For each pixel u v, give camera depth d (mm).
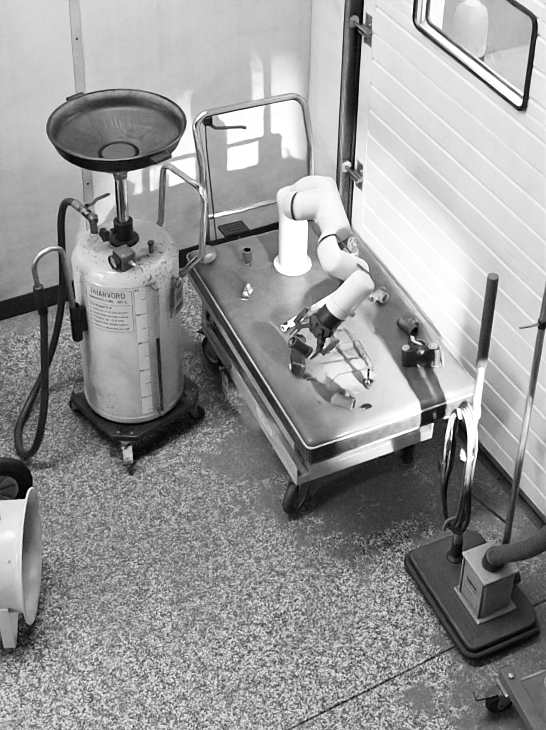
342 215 3641
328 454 3602
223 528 3892
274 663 3494
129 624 3553
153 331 3910
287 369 3795
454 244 4115
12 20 4069
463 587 3667
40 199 4462
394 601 3719
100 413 4074
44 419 3903
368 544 3896
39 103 4274
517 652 3604
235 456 4157
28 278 4596
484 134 3805
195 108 4657
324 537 3902
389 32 4159
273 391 3726
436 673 3518
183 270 3975
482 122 3799
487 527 4001
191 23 4468
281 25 4697
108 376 3965
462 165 3963
